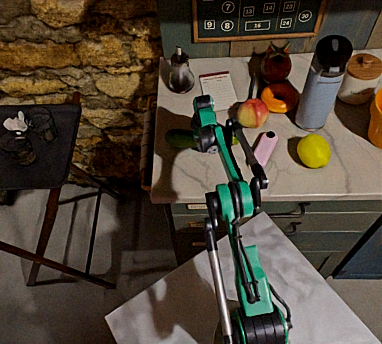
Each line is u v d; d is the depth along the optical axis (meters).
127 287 1.734
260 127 1.049
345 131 1.025
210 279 0.829
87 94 1.440
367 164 0.965
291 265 0.836
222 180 0.963
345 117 1.050
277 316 0.557
